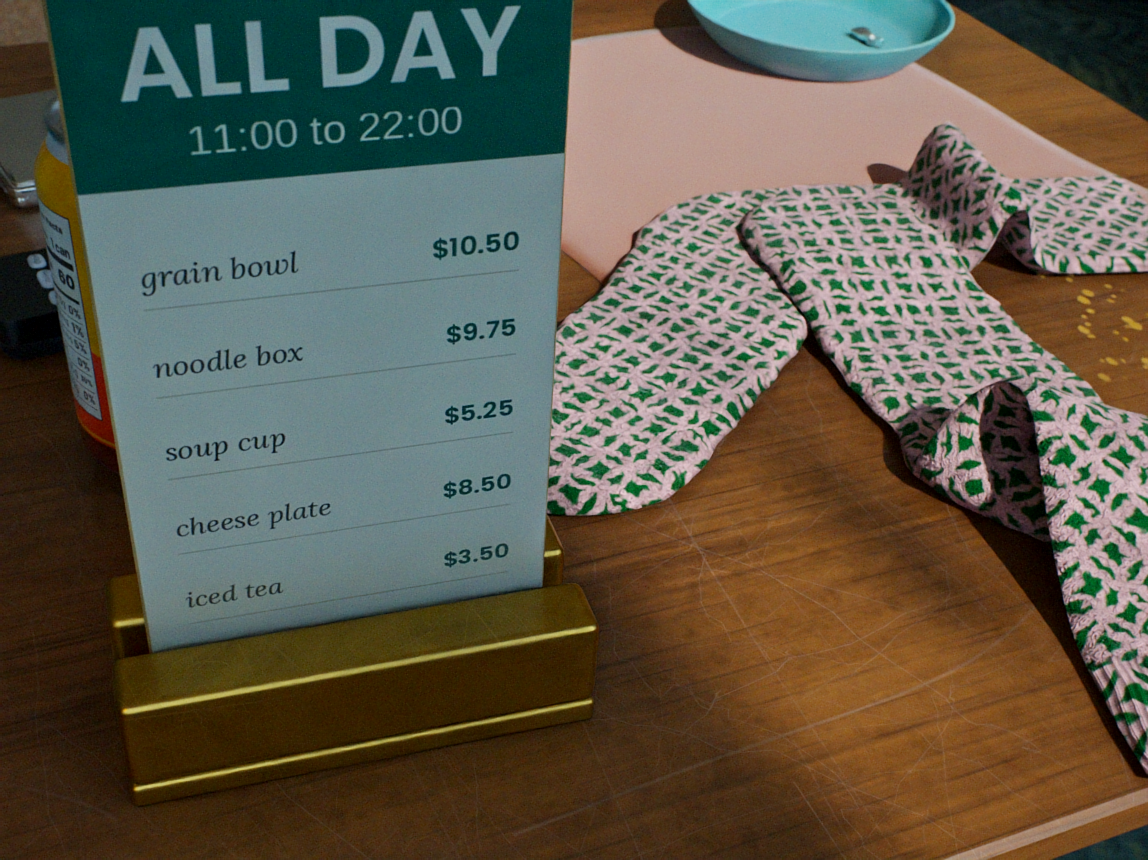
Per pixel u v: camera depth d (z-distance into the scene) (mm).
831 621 448
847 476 507
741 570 465
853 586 462
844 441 524
